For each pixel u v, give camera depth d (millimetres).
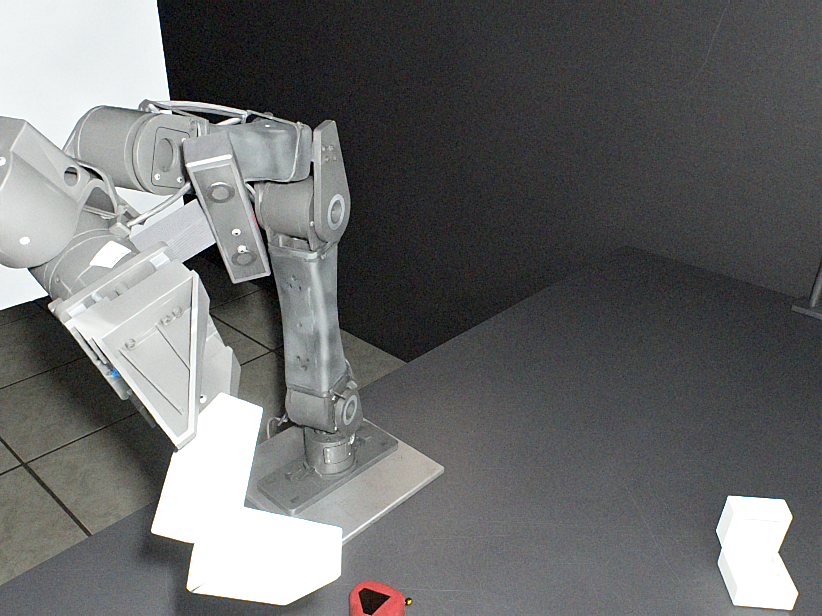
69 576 811
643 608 790
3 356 2703
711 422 1092
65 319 410
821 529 902
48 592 792
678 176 1774
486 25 2005
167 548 850
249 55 2766
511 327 1338
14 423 2348
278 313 3047
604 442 1043
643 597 803
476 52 2057
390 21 2235
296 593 395
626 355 1258
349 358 2742
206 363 475
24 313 2997
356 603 741
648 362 1239
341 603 786
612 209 1925
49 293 469
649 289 1493
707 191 1737
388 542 865
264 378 2608
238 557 349
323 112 2584
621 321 1368
